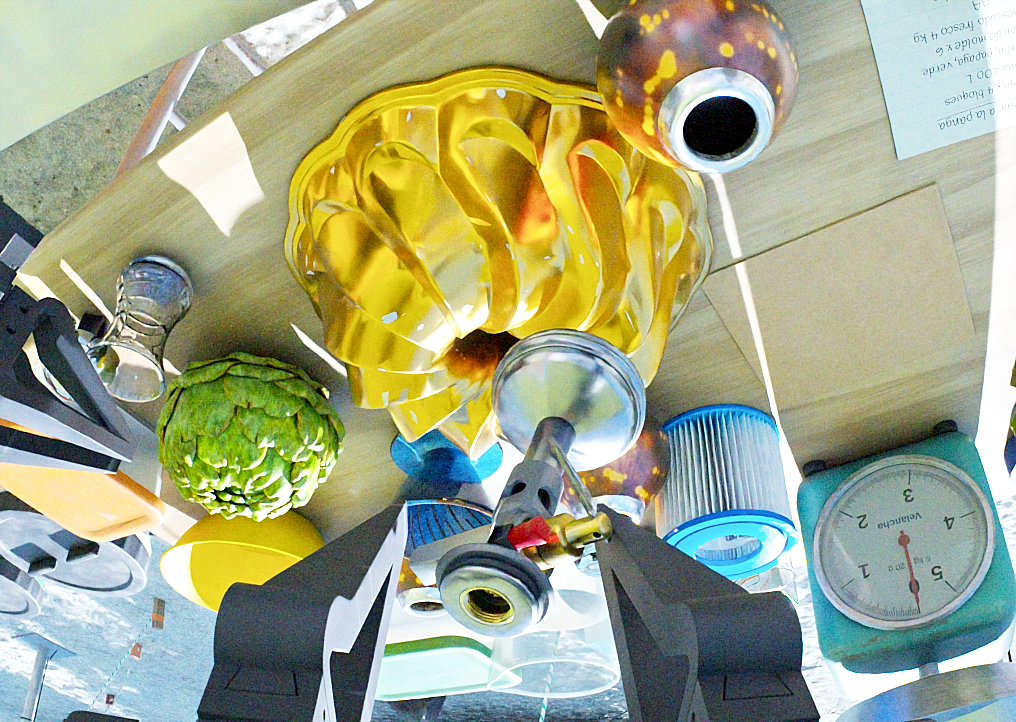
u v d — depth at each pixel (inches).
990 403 24.40
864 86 16.10
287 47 48.42
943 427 25.00
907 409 24.65
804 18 15.01
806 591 106.76
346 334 17.19
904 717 19.24
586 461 9.82
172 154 17.81
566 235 15.94
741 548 24.96
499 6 15.18
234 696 4.88
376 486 28.30
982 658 23.04
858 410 24.70
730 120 15.86
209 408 20.68
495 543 7.20
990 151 17.05
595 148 16.43
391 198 16.23
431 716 124.19
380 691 35.83
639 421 9.71
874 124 16.82
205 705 4.77
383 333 16.99
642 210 17.05
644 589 6.51
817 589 23.97
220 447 20.65
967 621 20.93
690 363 23.11
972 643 21.77
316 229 18.08
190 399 21.06
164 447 21.27
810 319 21.57
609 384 9.32
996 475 27.80
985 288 20.47
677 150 13.41
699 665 5.24
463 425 18.99
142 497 23.99
